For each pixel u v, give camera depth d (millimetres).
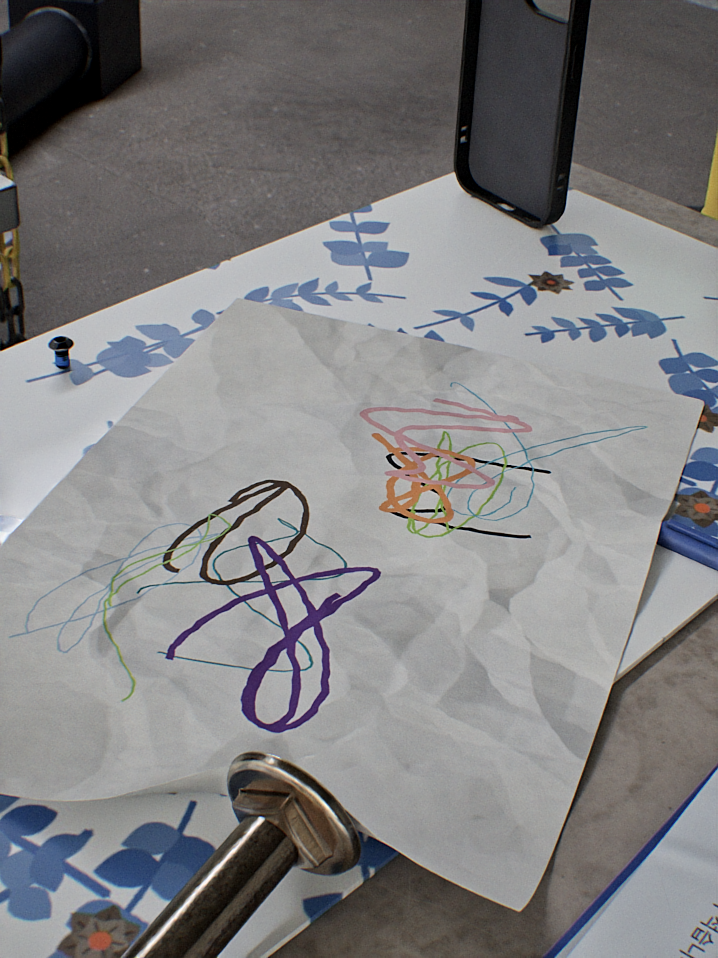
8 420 545
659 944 356
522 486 526
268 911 365
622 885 377
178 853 379
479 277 662
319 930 365
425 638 455
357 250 679
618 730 431
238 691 430
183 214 2372
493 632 458
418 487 522
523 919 371
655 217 737
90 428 543
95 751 406
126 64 2871
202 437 541
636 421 567
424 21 3314
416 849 378
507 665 446
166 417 551
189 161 2557
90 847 378
